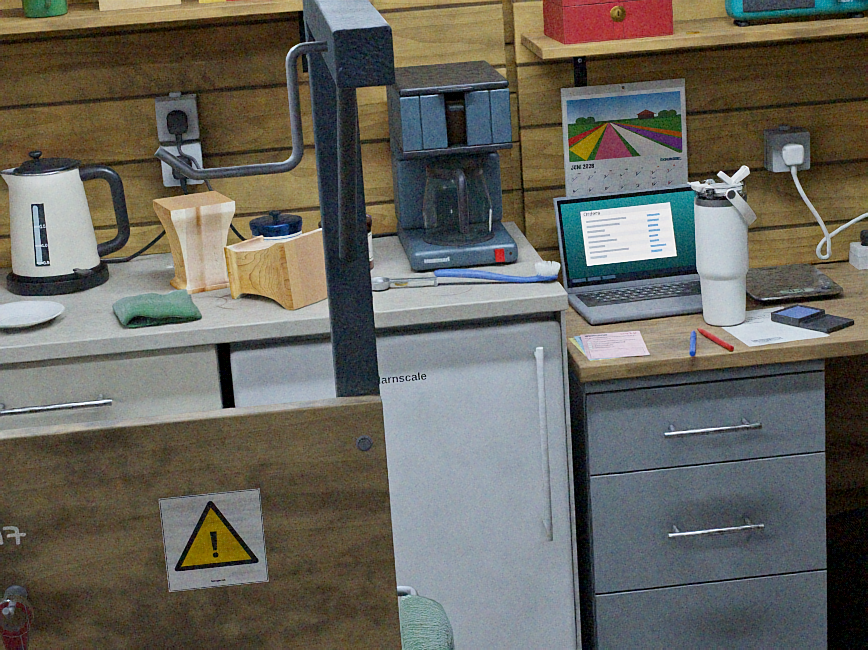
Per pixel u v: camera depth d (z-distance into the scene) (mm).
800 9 3394
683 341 3274
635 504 3268
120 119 3496
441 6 3508
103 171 3346
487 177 3429
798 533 3318
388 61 948
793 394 3248
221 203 3230
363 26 948
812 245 3713
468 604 3246
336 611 1342
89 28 3446
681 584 3326
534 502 3210
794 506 3303
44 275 3317
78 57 3458
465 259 3289
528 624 3268
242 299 3199
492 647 3272
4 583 1308
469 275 3179
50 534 1303
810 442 3275
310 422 1303
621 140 3605
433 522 3199
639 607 3320
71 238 3320
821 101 3639
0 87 3456
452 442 3165
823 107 3642
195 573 1322
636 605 3319
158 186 3537
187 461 1300
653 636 3338
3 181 3501
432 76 3318
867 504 3930
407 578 3220
